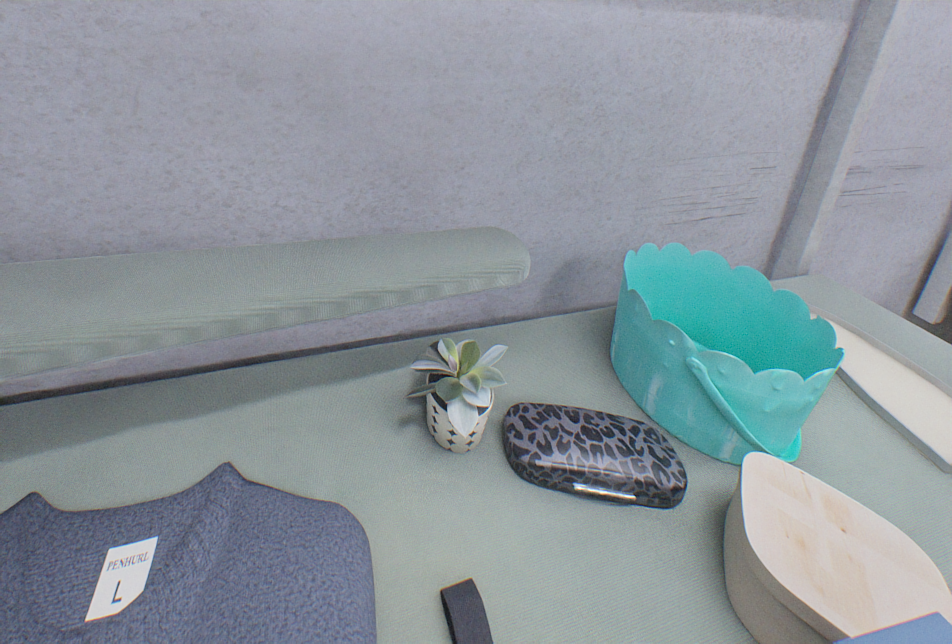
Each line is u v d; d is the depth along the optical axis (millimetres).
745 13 588
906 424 449
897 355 533
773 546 292
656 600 305
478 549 325
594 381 475
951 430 447
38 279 348
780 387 364
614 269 657
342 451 385
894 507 374
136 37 400
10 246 420
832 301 638
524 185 567
